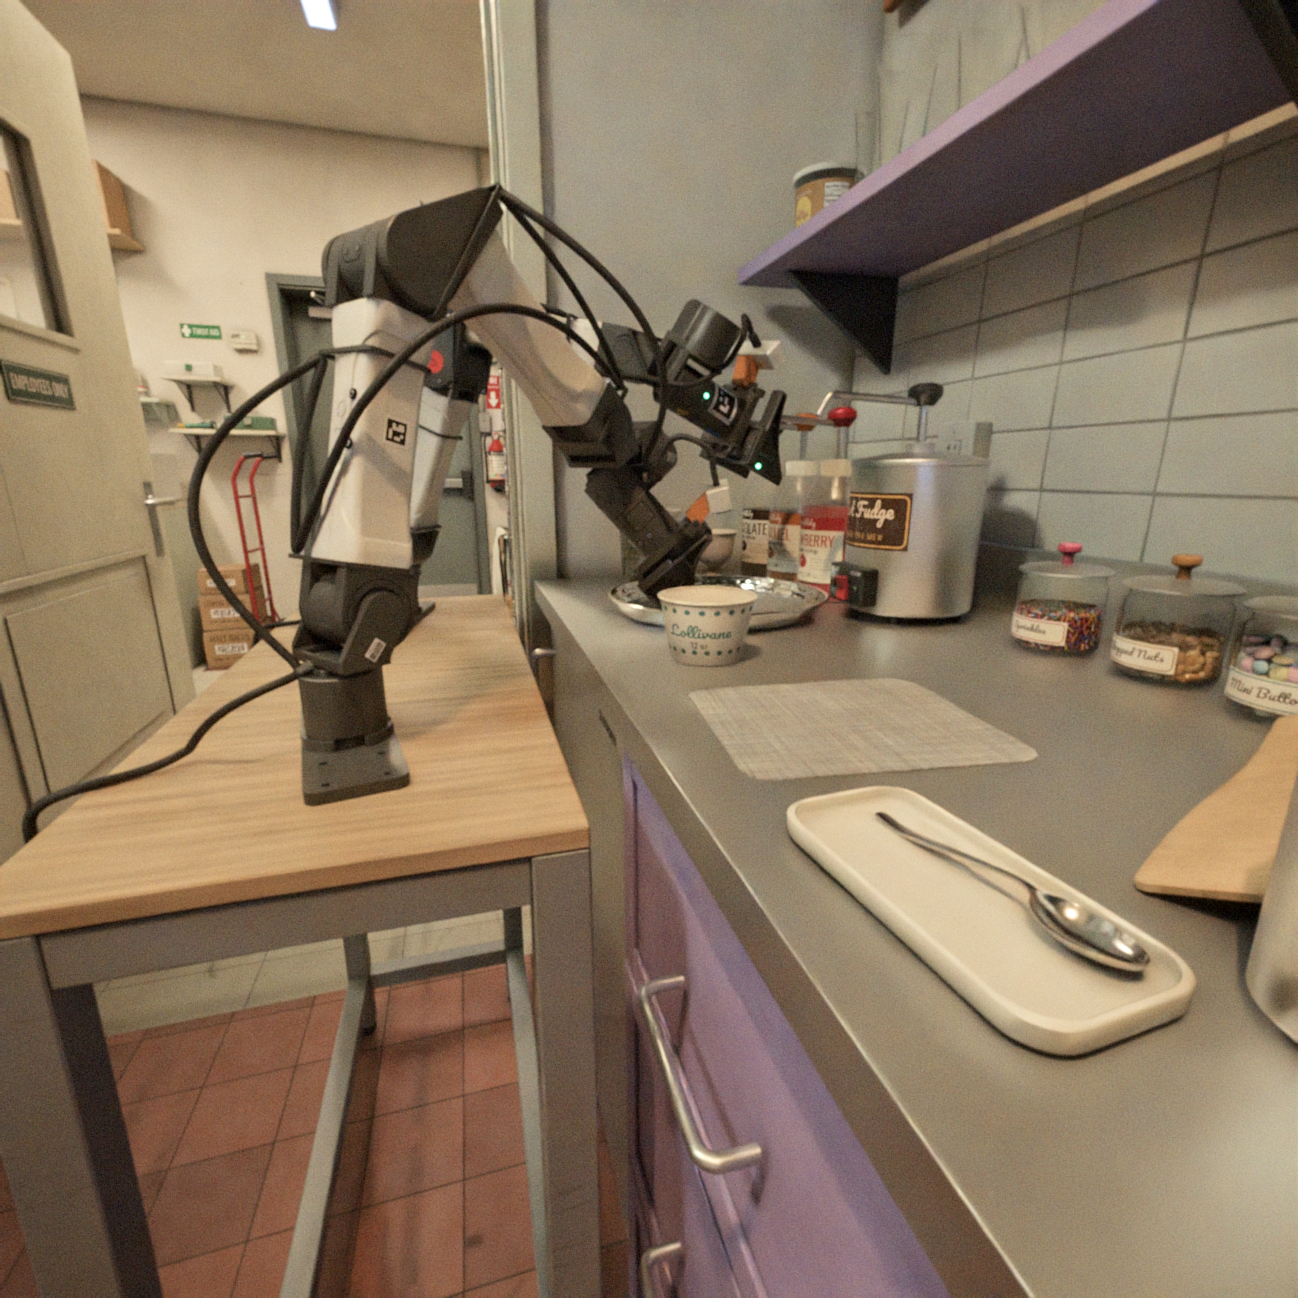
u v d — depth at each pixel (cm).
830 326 127.1
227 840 42.0
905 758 46.1
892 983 26.3
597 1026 100.1
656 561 75.7
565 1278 52.3
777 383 127.1
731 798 40.8
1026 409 91.9
